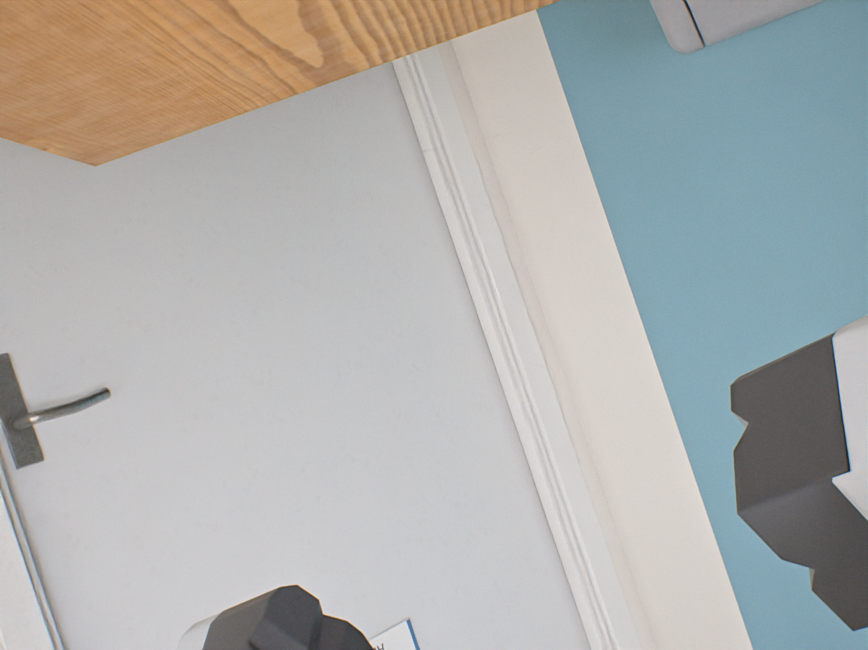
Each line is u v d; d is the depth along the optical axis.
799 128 2.030
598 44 2.257
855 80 1.948
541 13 2.326
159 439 1.927
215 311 2.043
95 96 1.185
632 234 2.303
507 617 2.310
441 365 2.340
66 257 1.892
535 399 2.406
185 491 1.936
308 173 2.233
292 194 2.199
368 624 2.105
